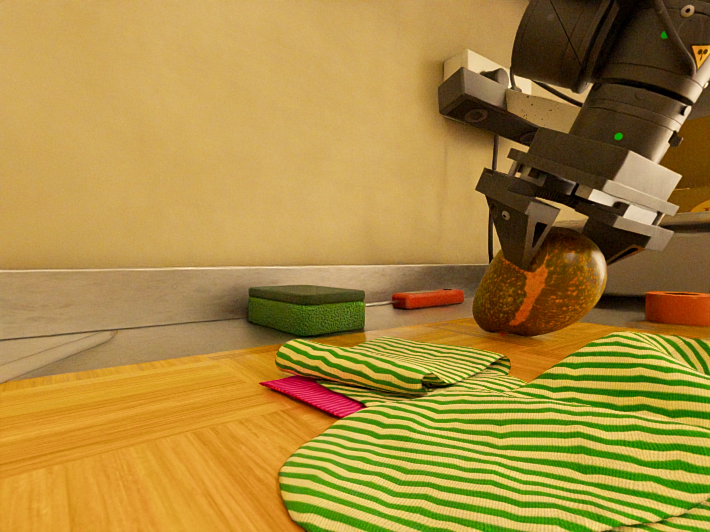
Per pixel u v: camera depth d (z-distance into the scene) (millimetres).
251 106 407
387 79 516
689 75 226
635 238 285
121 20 337
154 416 149
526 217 246
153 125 353
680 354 158
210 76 382
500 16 661
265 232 419
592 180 225
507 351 255
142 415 150
